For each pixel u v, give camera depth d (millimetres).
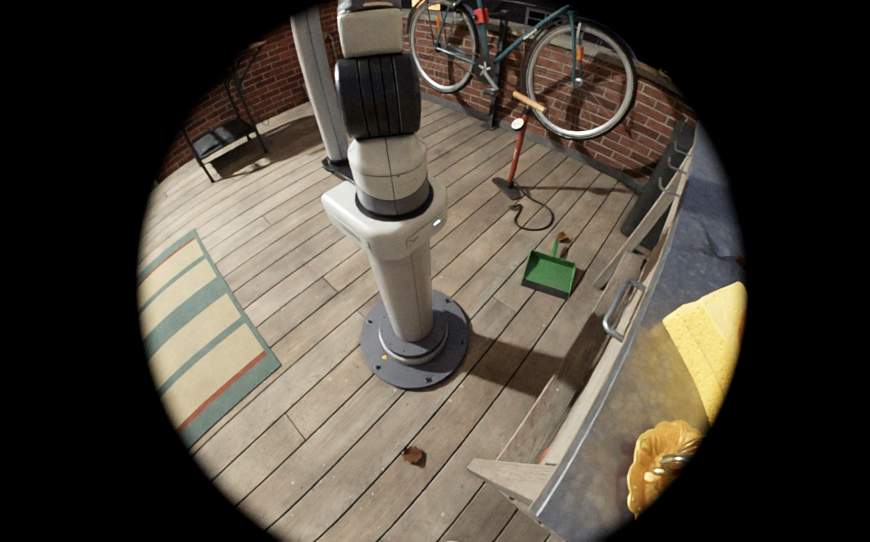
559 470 201
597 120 1730
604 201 1781
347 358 1127
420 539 774
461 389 1062
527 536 775
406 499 845
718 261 317
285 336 1177
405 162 435
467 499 847
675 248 327
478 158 1992
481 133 2219
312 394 1038
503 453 682
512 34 1680
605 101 1612
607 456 197
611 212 1678
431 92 2529
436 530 791
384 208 488
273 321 1216
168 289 1300
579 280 1400
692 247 330
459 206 1678
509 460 672
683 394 222
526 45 1695
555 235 1547
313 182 1818
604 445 202
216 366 1078
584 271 1401
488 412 1013
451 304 1252
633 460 194
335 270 1388
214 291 1299
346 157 592
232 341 1148
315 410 1004
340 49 2556
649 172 1702
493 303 1287
